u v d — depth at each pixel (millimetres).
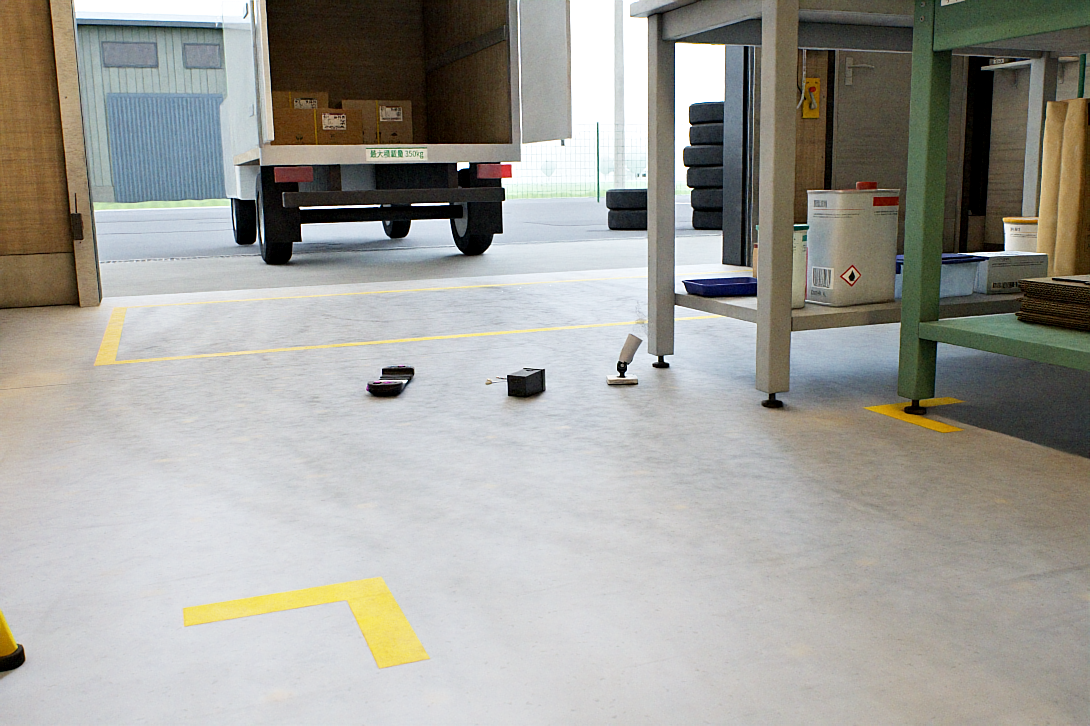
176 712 857
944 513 1324
